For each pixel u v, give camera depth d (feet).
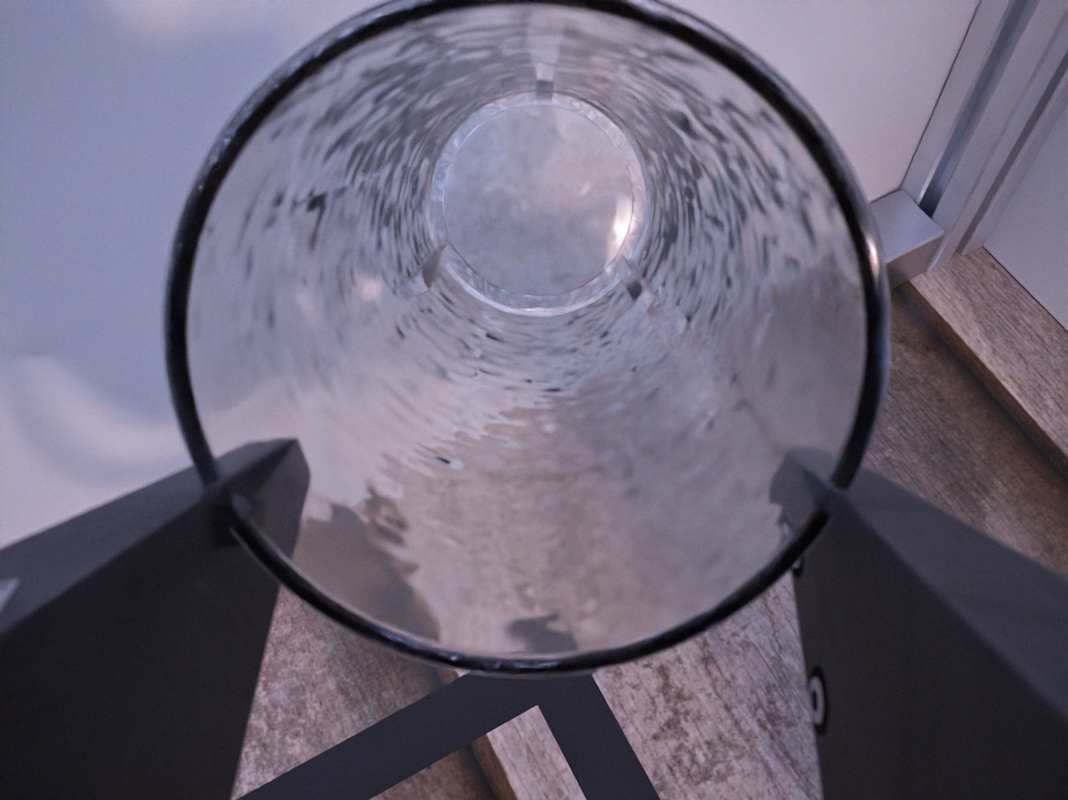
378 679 1.342
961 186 1.448
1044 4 1.160
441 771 1.274
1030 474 1.431
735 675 1.312
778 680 1.304
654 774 1.254
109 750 0.265
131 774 0.278
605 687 1.315
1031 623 0.221
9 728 0.217
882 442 1.475
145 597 0.287
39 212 0.810
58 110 0.743
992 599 0.237
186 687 0.318
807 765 1.246
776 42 1.116
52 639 0.235
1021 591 0.243
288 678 1.351
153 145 0.812
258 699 1.339
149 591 0.289
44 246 0.841
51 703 0.235
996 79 1.323
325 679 1.347
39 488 1.116
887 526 0.299
